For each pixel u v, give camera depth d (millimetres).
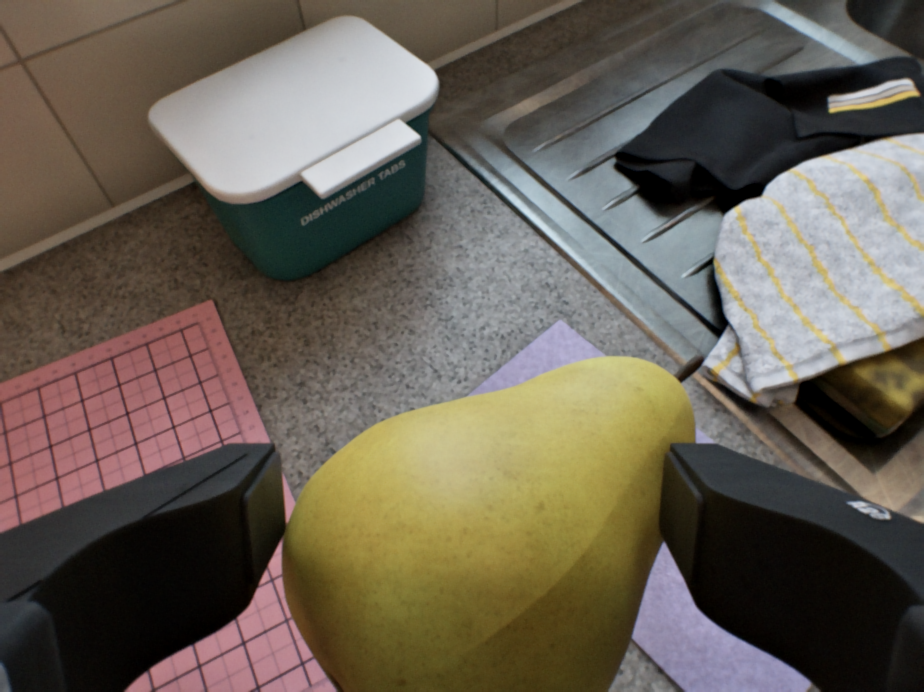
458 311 501
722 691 358
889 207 475
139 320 506
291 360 482
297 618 118
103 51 476
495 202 561
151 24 483
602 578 108
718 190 556
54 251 546
